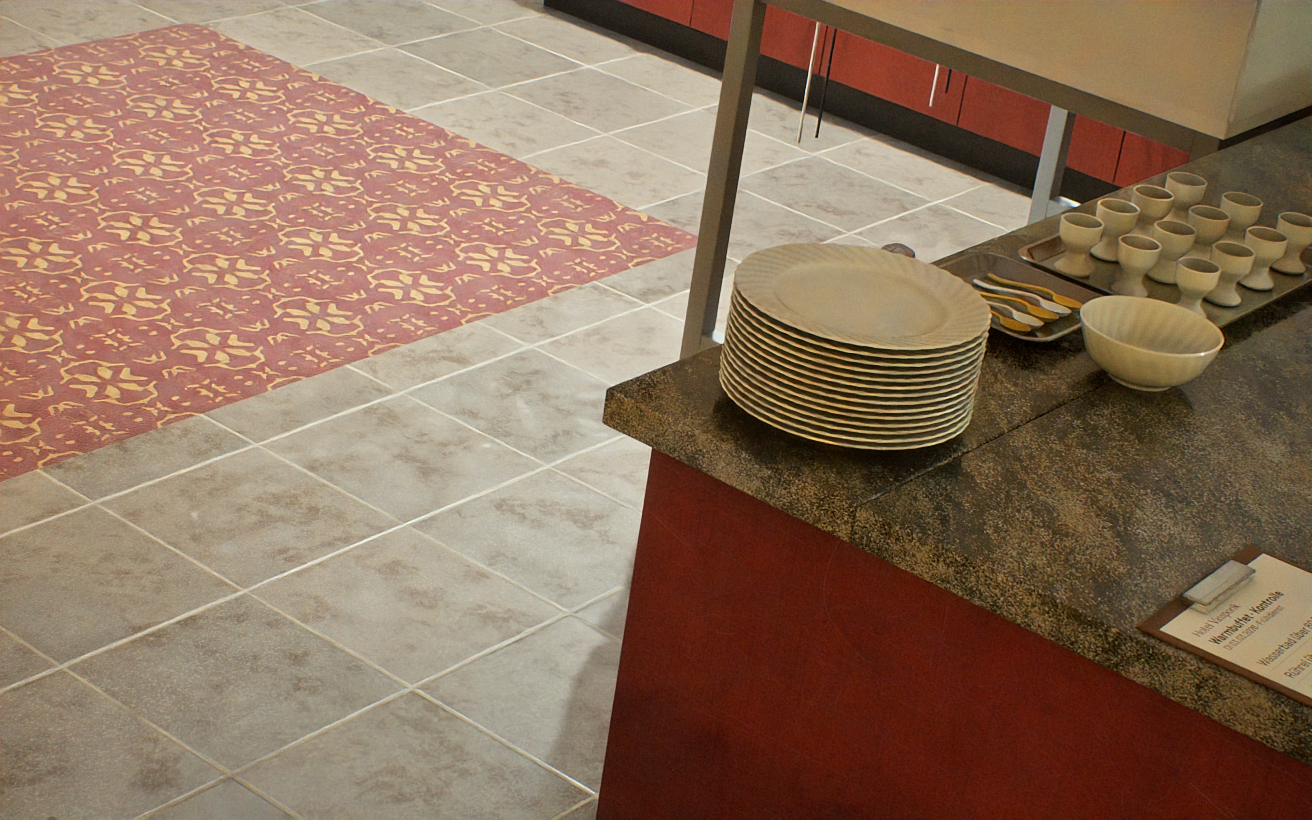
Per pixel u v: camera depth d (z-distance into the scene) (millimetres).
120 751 3337
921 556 2320
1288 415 2677
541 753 3469
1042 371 2692
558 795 3385
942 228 5498
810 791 2504
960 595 2304
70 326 4465
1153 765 2246
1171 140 3632
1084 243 2923
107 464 4033
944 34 3805
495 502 4098
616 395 2502
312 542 3900
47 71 5608
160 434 4149
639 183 5490
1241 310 2924
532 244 5097
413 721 3496
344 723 3468
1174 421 2623
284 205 5101
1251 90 3567
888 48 5866
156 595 3699
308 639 3648
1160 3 3570
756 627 2493
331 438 4220
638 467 4279
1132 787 2266
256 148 5363
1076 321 2825
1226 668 2172
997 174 5842
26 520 3841
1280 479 2532
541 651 3707
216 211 5025
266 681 3535
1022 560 2301
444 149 5512
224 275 4753
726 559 2494
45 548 3775
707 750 2576
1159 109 3620
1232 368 2771
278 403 4308
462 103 5795
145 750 3347
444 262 4953
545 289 4902
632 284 4983
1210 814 2222
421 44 6135
